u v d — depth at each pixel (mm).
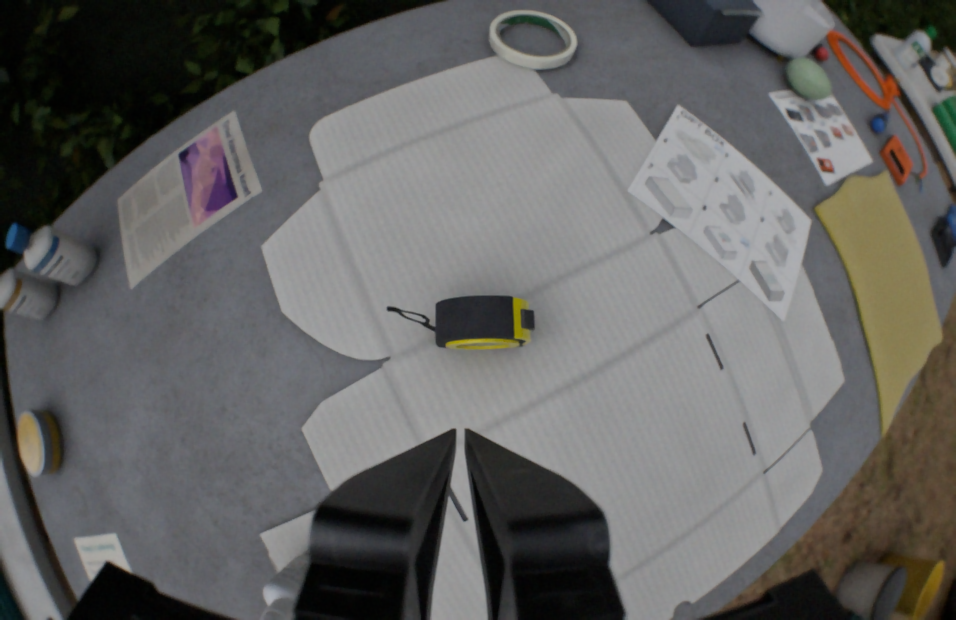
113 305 285
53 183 416
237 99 331
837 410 308
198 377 281
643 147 339
